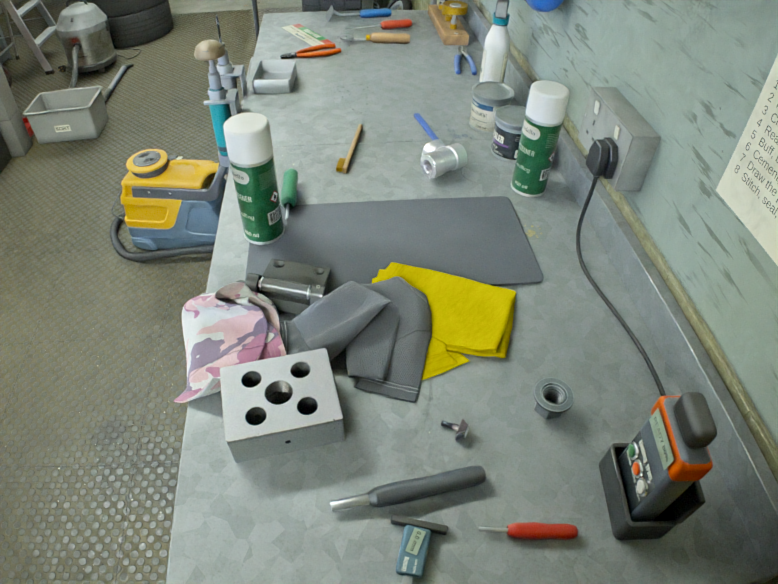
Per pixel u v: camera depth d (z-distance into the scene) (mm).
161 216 2023
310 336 704
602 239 863
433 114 1155
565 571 513
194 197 1944
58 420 1595
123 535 1361
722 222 574
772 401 507
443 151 965
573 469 593
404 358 678
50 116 2643
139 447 1550
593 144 735
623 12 732
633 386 674
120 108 3029
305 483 575
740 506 548
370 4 3127
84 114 2670
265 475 579
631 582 503
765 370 517
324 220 881
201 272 2077
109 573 1286
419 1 2458
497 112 1002
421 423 632
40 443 1534
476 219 895
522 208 928
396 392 657
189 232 2064
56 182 2495
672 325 681
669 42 634
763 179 502
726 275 574
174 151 2689
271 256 818
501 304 747
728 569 507
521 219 907
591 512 557
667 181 676
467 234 867
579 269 825
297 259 815
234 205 912
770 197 495
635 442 522
